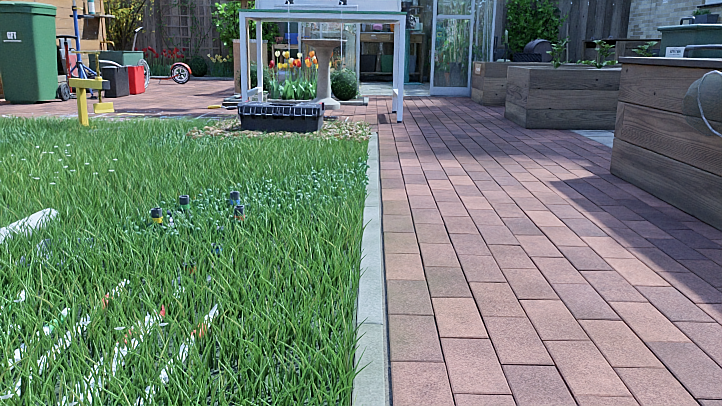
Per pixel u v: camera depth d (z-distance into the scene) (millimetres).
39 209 1989
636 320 1359
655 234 2006
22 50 5739
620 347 1232
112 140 3459
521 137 4201
